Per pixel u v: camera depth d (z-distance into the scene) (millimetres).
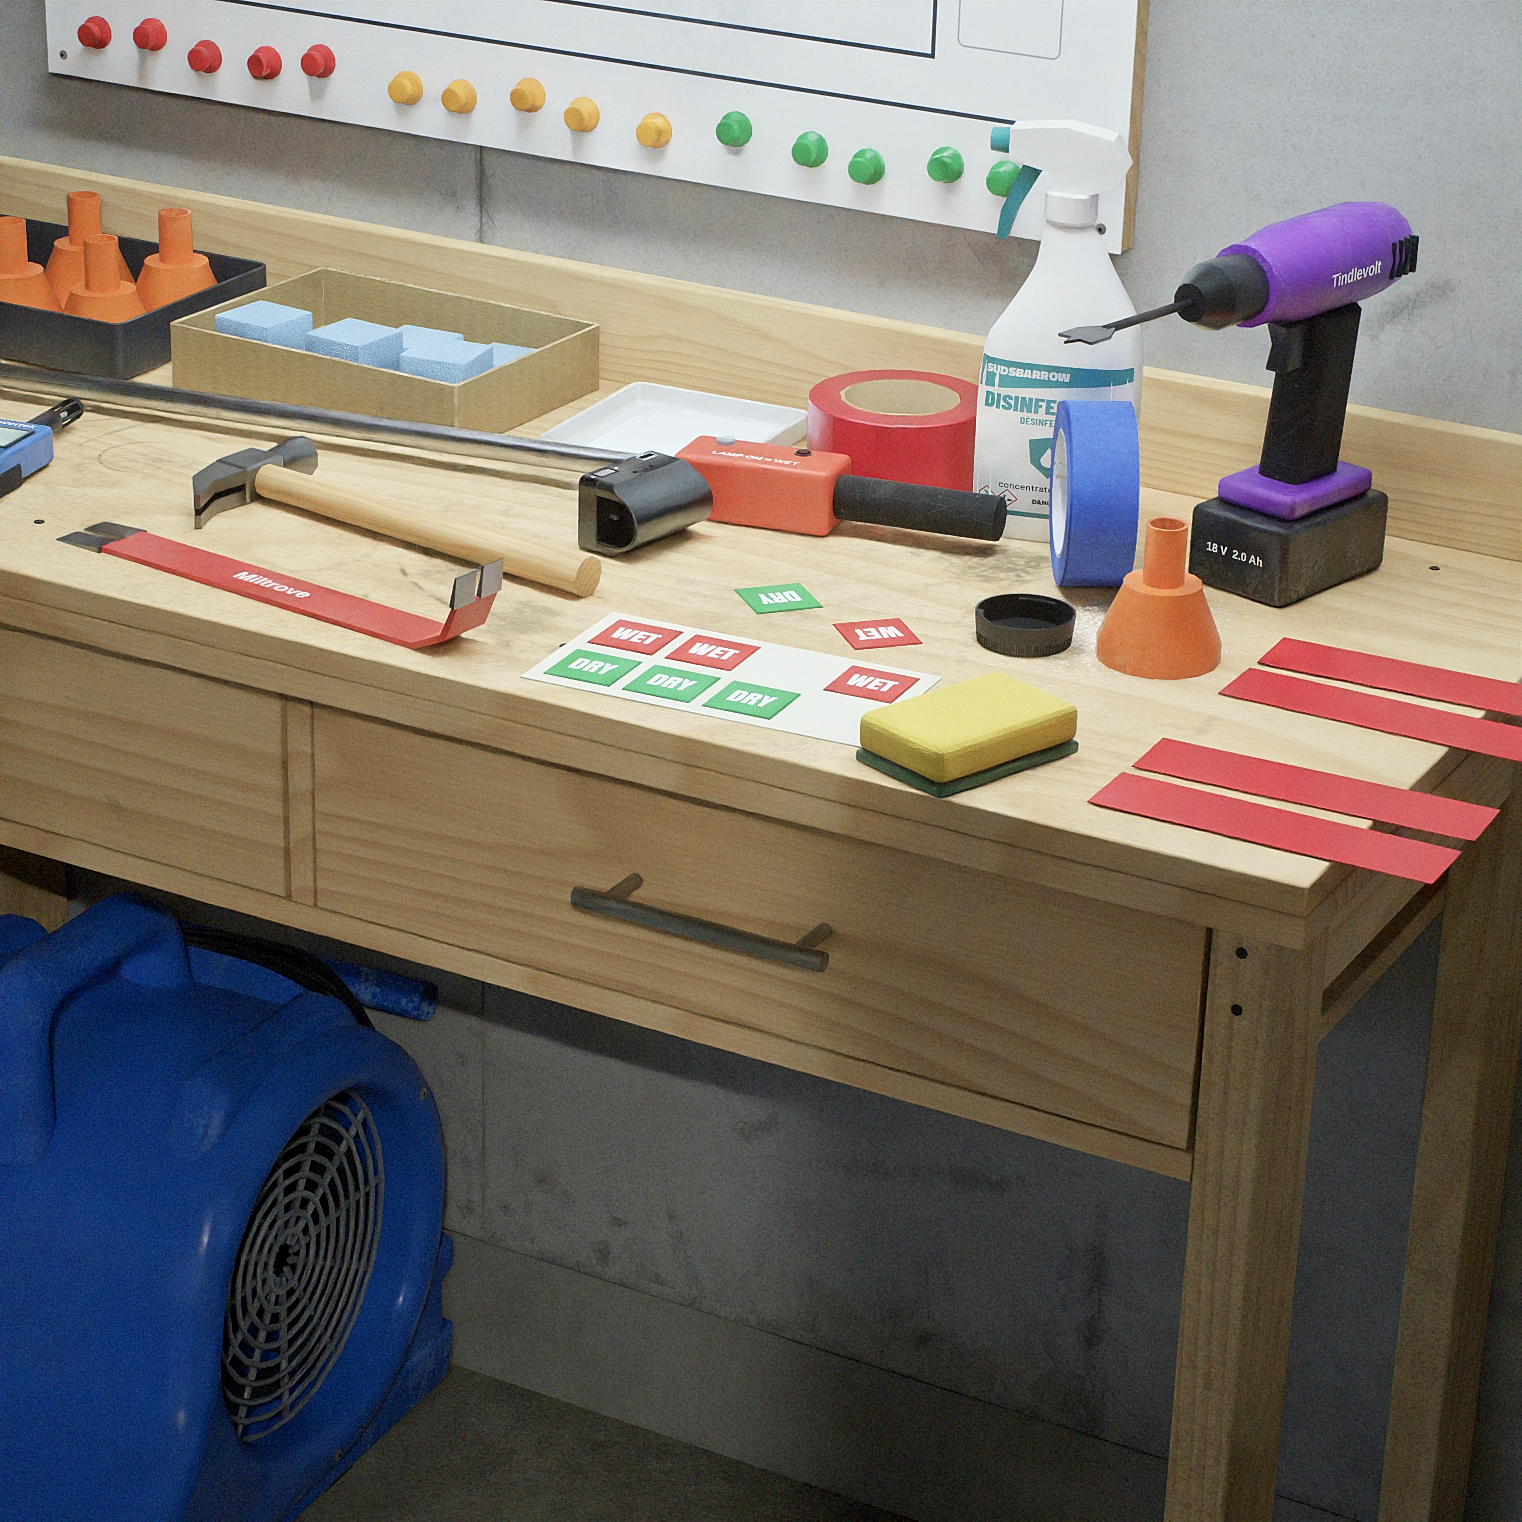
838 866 2195
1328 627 2352
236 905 2438
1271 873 2018
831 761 2139
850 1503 3038
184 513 2486
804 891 2213
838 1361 3003
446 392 2594
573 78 2692
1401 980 2638
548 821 2288
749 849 2222
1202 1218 2155
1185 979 2105
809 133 2608
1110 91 2493
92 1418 2761
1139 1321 2846
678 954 2274
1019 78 2522
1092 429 2346
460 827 2323
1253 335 2527
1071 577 2369
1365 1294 2740
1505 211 2412
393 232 2825
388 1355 3023
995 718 2125
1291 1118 2166
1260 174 2485
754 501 2479
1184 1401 2205
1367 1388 2767
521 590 2373
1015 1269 2886
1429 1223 2577
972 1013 2184
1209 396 2536
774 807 2154
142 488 2528
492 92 2729
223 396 2628
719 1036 2281
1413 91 2415
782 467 2466
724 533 2478
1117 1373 2873
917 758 2099
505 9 2700
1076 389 2428
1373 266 2349
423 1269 3043
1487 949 2485
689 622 2330
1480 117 2399
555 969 2325
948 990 2186
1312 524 2376
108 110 2935
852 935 2207
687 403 2699
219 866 2433
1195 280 2267
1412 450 2478
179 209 2836
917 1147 2892
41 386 2673
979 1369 2936
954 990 2184
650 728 2180
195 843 2436
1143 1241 2820
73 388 2664
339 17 2772
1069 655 2297
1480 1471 2743
